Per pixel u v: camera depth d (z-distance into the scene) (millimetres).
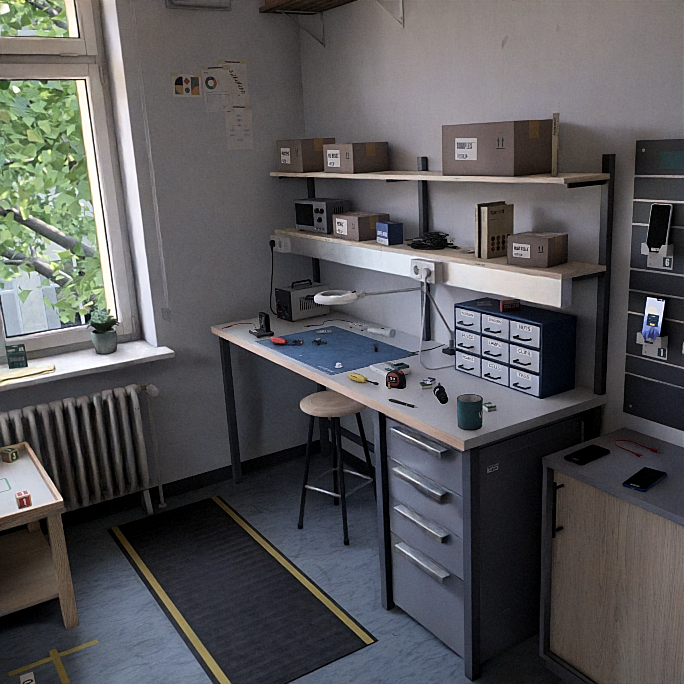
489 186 2956
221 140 3827
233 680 2634
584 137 2532
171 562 3405
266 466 4349
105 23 3601
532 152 2555
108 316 3785
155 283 3788
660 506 2056
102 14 3615
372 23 3397
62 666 2759
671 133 2261
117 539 3632
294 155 3732
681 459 2334
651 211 2331
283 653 2759
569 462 2355
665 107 2262
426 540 2687
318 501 3918
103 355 3759
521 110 2745
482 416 2399
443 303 3334
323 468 4308
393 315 3681
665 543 2096
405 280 3544
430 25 3074
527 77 2693
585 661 2451
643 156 2333
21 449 3429
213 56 3721
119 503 3910
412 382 2879
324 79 3815
